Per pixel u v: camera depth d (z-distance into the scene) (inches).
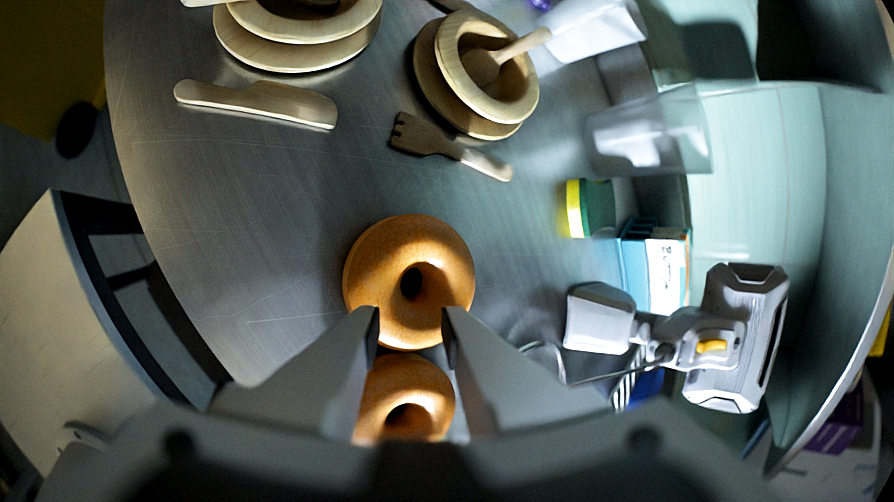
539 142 11.28
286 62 5.65
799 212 7.53
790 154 7.02
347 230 7.37
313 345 3.07
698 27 8.32
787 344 9.60
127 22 2.91
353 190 7.40
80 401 3.00
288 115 6.05
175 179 4.86
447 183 8.94
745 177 10.45
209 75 4.96
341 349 3.05
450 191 9.01
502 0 10.14
